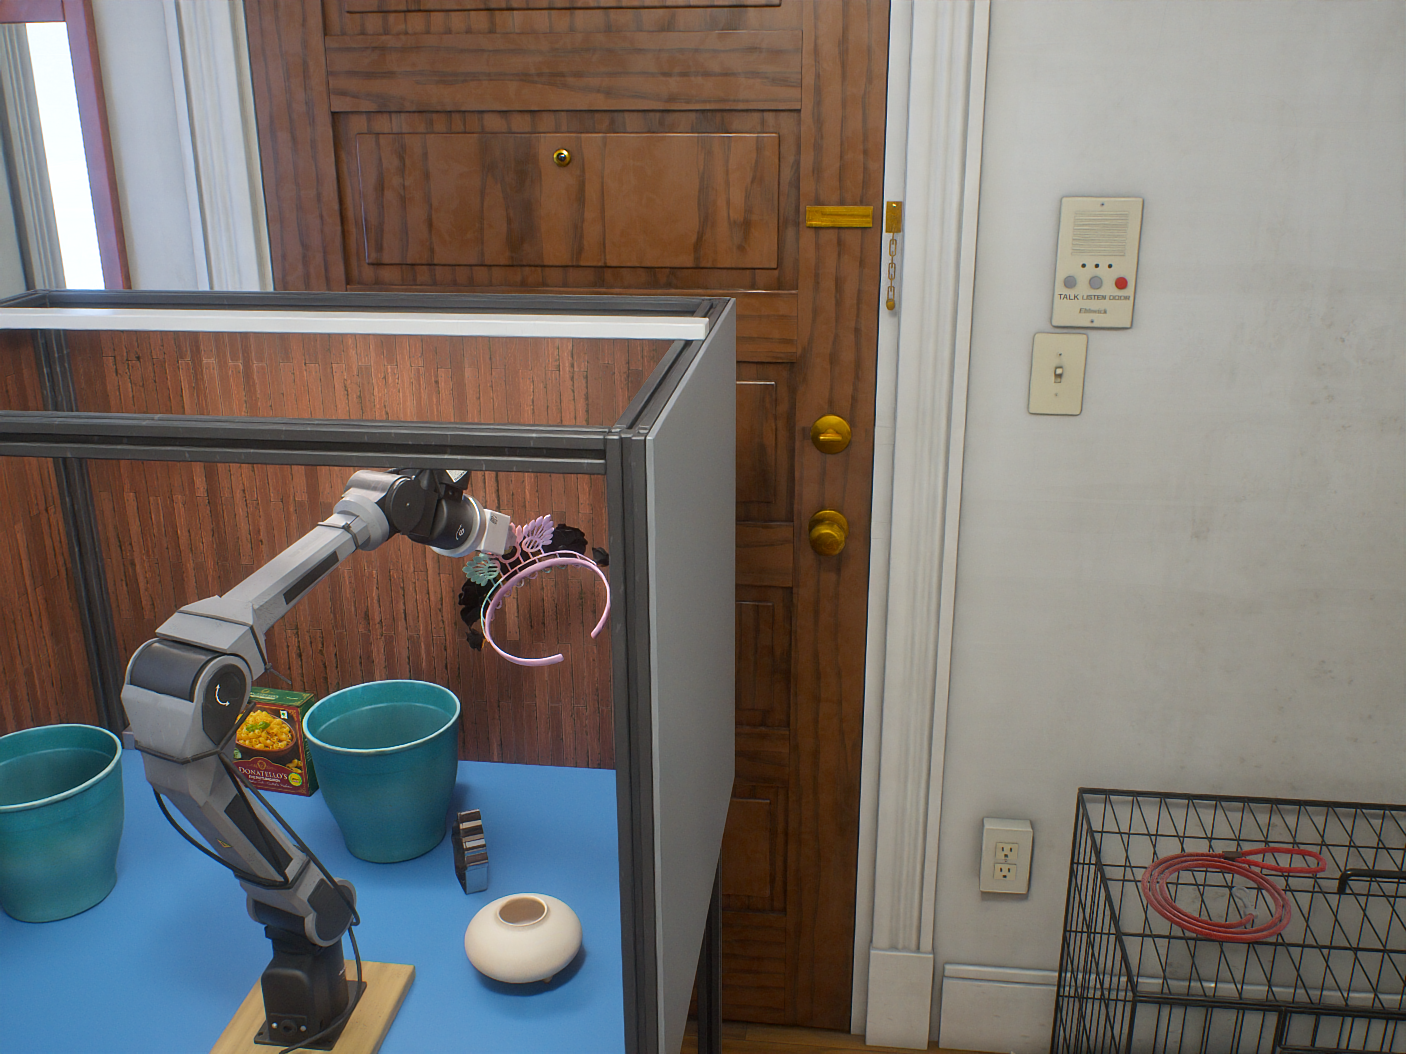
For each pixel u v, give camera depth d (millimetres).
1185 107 1745
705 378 1241
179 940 1393
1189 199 1783
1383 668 1964
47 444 1010
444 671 1715
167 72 1906
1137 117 1757
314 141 1912
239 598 1100
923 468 1938
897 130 1803
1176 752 2053
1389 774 2019
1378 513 1889
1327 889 2097
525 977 1282
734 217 1876
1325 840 2069
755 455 1988
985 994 2224
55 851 1376
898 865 2168
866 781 2139
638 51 1814
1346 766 2024
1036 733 2073
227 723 1054
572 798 1663
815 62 1788
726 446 1457
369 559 1676
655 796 1042
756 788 2184
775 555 2032
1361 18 1683
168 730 1038
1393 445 1855
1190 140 1758
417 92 1871
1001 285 1853
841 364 1921
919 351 1883
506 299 1511
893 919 2204
